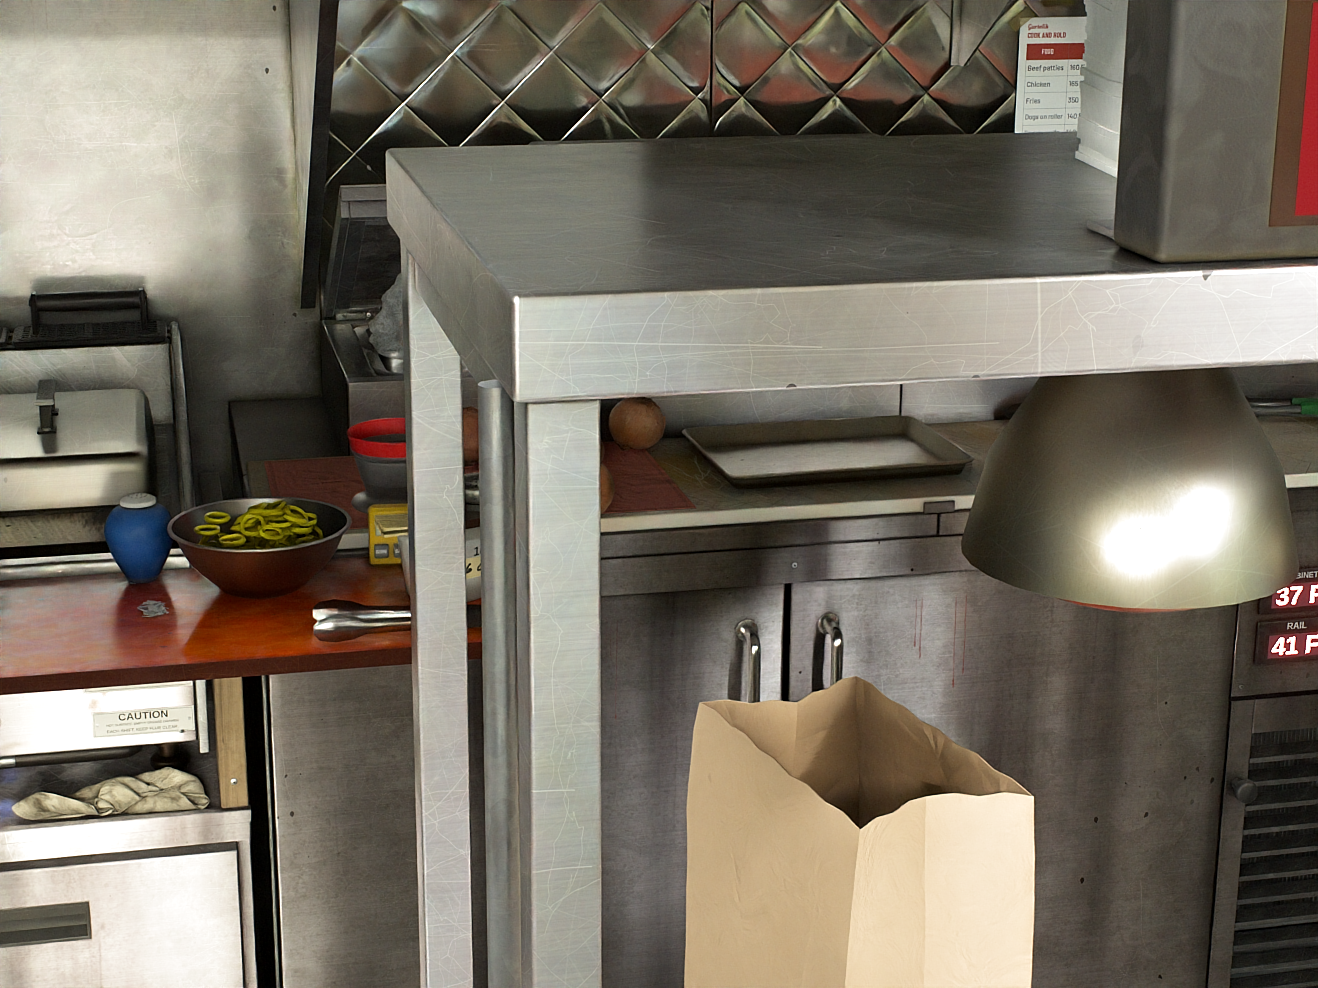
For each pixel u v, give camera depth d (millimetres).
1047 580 1052
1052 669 2846
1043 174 1074
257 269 3208
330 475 2794
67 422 2866
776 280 810
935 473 2798
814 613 2747
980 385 3073
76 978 2553
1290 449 2945
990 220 942
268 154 3166
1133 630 2858
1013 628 2817
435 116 3207
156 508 2448
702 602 2708
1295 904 3068
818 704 1219
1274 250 849
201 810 2540
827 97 3334
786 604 2753
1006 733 2857
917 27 3335
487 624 861
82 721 2581
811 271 828
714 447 2934
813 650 2761
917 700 2814
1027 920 1108
